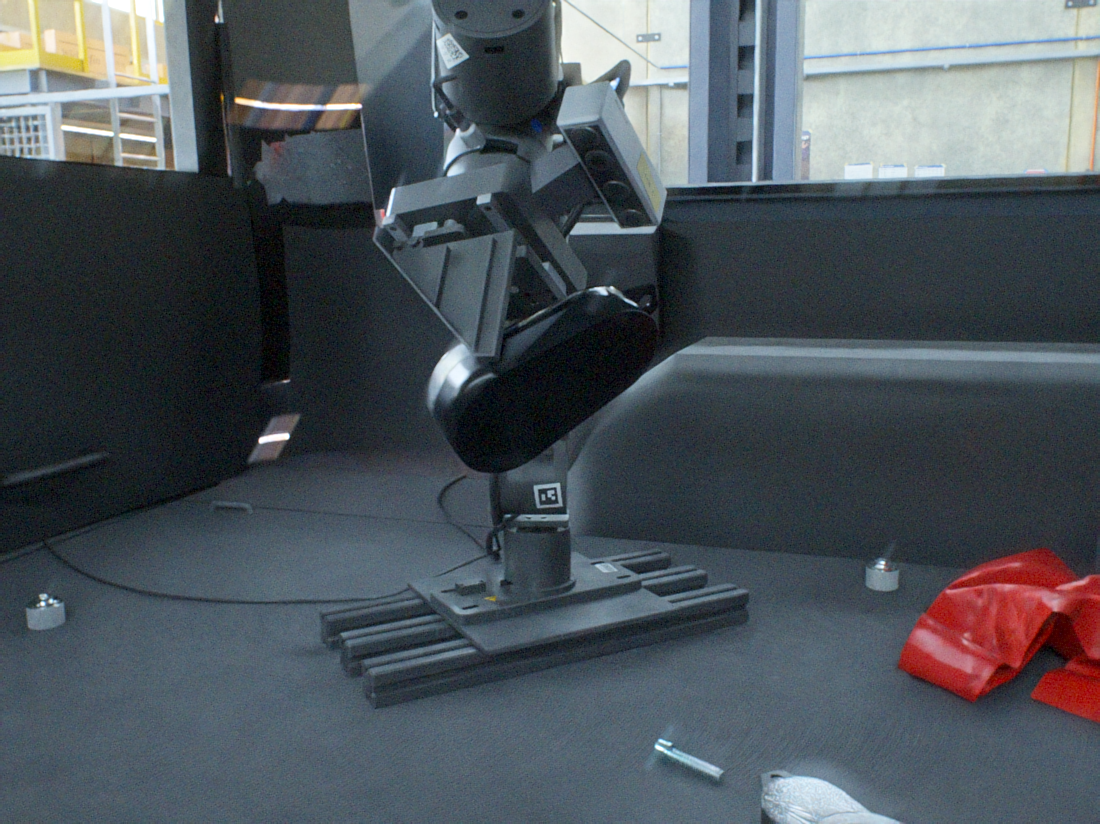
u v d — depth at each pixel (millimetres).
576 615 855
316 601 993
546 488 840
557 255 528
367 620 885
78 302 1200
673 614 867
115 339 1266
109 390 1269
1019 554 967
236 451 1517
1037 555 958
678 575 973
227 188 1400
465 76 503
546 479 840
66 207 1155
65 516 1226
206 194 1364
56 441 1200
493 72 496
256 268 1494
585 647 847
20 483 1105
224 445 1490
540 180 529
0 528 1139
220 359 1458
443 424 465
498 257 477
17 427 1145
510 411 465
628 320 473
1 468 1131
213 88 1374
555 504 847
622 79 532
